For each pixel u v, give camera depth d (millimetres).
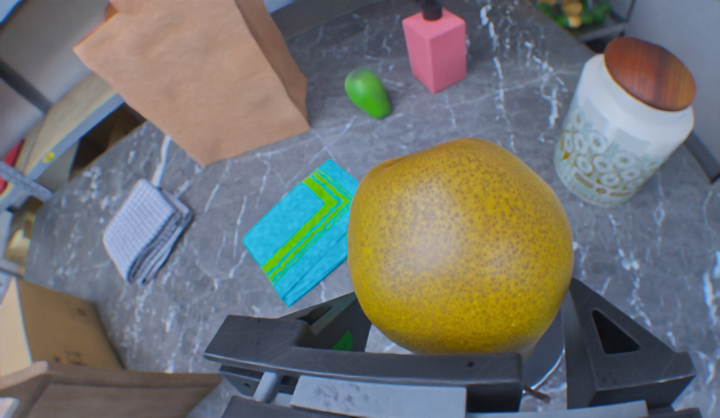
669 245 347
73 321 467
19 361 312
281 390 87
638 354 67
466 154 85
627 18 1016
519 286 74
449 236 77
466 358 63
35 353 324
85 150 1180
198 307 499
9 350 329
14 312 360
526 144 473
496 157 88
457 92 551
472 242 75
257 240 497
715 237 324
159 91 443
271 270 471
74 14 813
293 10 1196
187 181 635
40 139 919
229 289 498
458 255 76
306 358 75
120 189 704
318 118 606
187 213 574
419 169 86
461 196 79
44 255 715
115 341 515
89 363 416
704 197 351
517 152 472
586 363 75
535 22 588
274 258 481
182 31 365
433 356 66
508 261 74
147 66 394
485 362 61
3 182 883
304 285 456
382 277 88
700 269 317
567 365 97
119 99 814
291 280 460
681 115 247
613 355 71
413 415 58
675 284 324
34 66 870
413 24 473
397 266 84
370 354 71
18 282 400
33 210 1261
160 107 474
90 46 334
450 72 530
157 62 395
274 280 463
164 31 357
